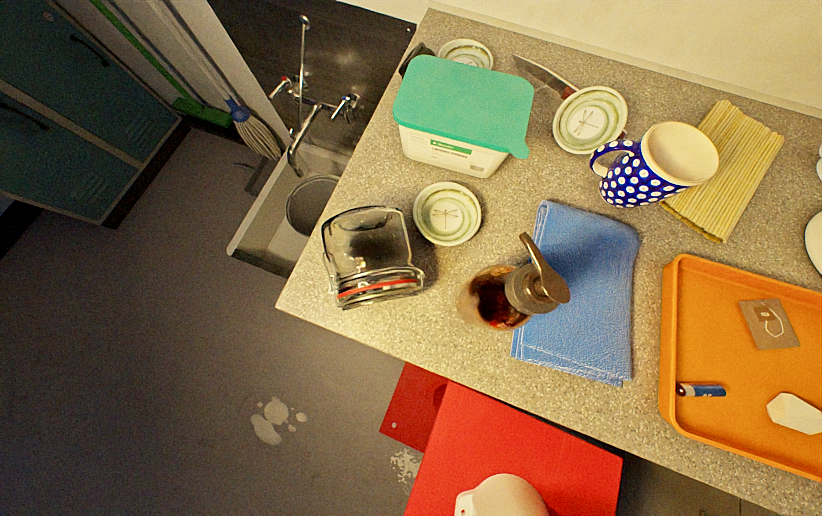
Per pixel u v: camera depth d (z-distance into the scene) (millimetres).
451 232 358
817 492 288
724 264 361
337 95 821
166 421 1076
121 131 1171
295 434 1071
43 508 989
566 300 158
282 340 1173
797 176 404
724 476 291
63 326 1173
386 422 1078
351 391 1120
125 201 1302
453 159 363
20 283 1224
